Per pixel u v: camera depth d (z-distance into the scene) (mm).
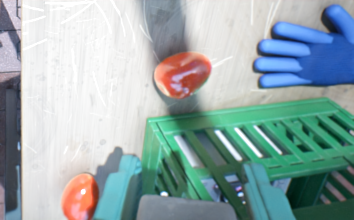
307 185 546
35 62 396
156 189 449
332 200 504
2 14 1289
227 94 474
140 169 207
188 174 377
